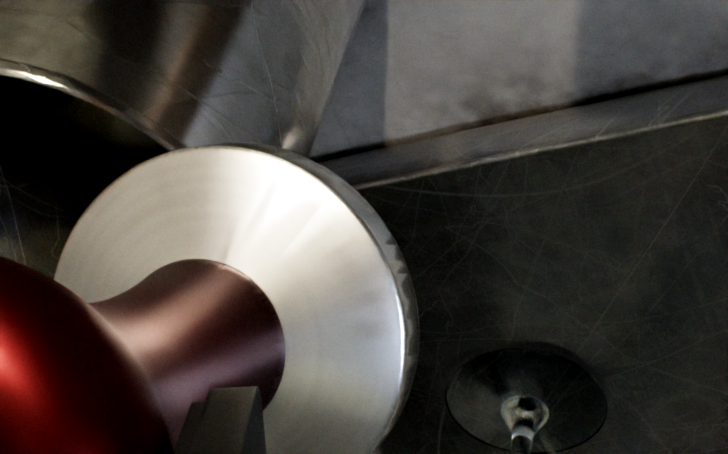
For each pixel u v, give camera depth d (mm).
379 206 466
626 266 467
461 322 501
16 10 263
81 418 114
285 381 191
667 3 392
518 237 465
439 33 414
